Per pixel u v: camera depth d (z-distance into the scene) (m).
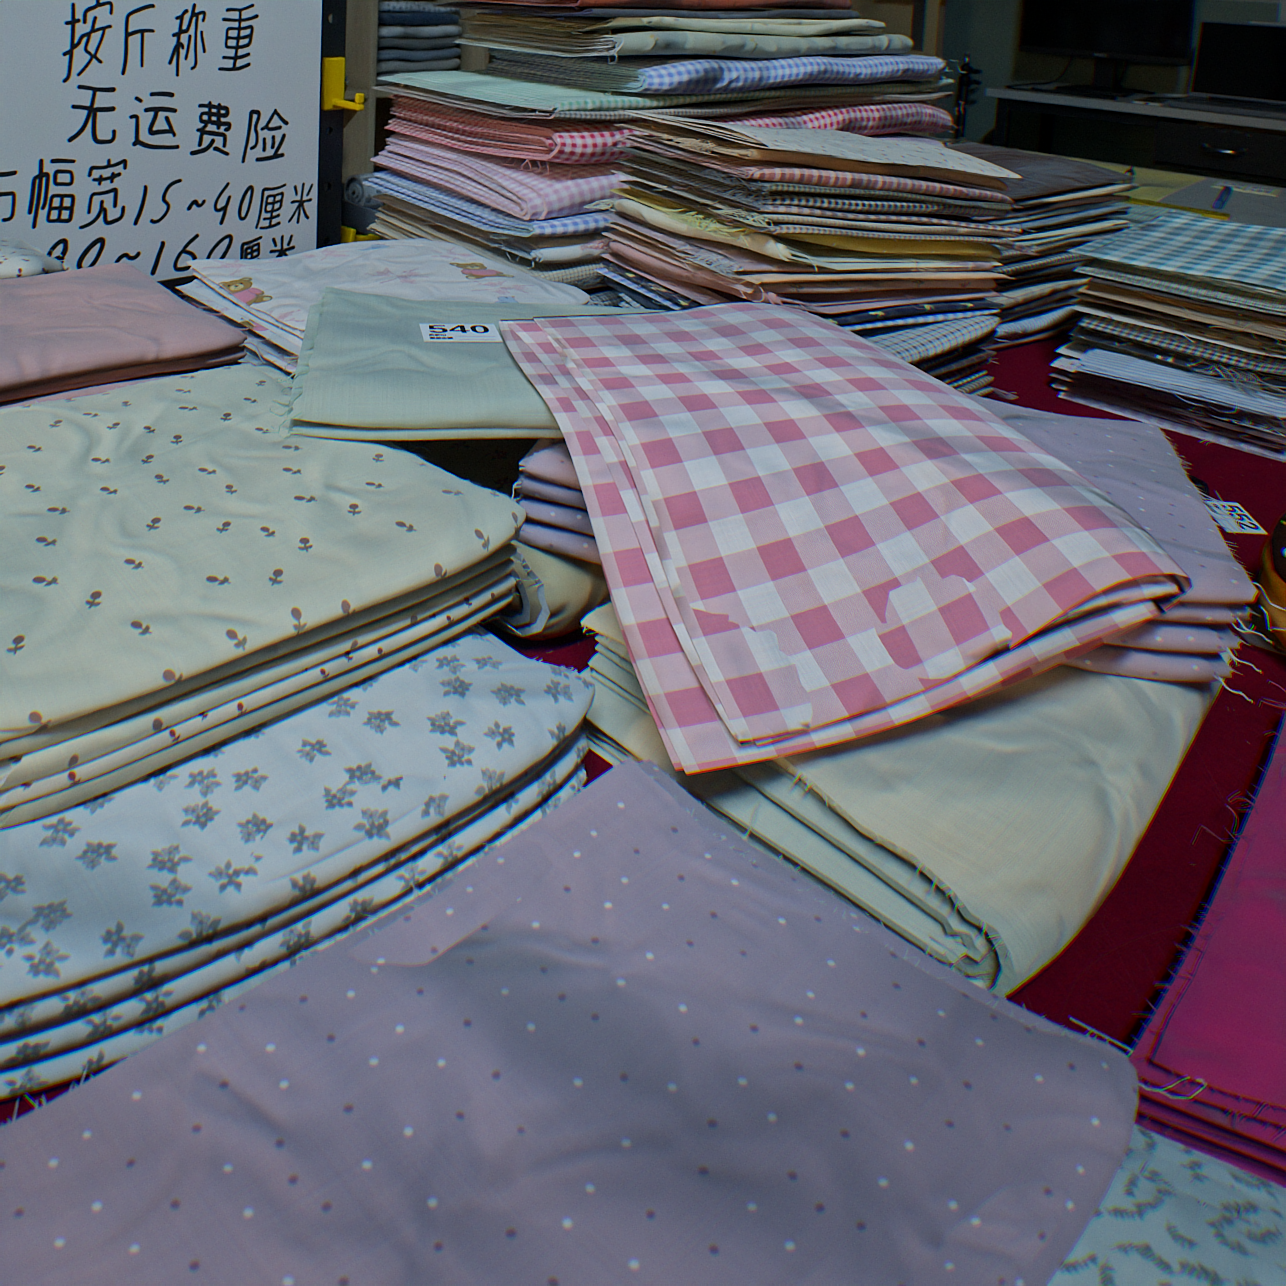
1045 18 3.071
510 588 0.354
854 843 0.267
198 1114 0.172
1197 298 0.603
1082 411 0.625
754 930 0.220
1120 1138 0.151
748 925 0.221
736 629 0.302
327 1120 0.172
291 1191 0.156
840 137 0.686
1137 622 0.277
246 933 0.235
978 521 0.308
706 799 0.300
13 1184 0.152
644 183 0.682
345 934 0.256
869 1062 0.180
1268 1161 0.151
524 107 0.785
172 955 0.224
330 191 0.930
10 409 0.406
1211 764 0.310
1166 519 0.333
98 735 0.256
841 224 0.572
